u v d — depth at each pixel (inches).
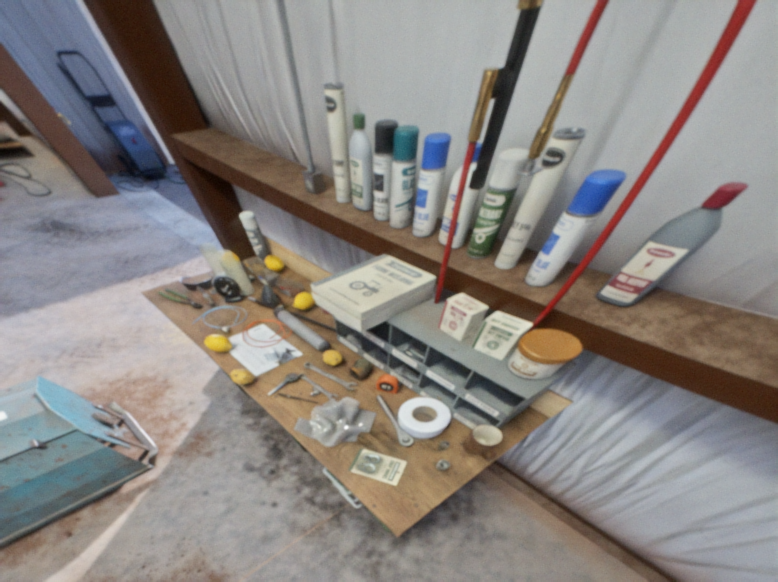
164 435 73.31
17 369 87.42
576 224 21.85
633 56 19.64
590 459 44.08
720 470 32.24
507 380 24.18
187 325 44.12
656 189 21.86
